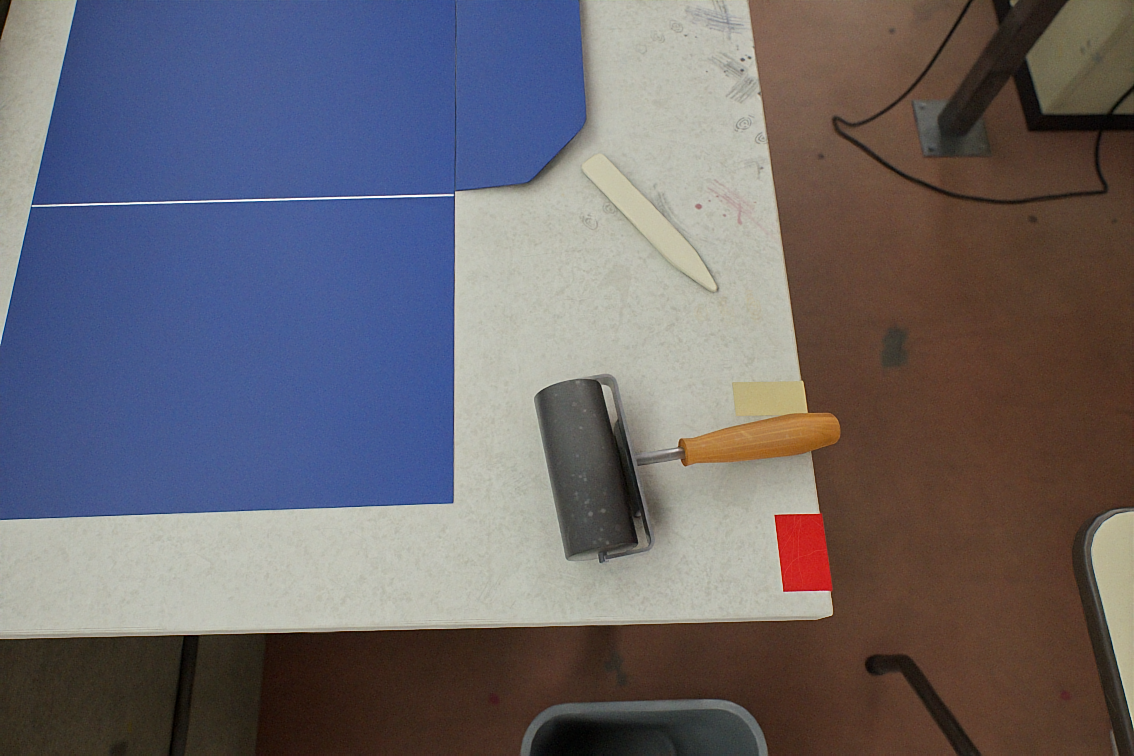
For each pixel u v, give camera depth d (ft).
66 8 2.152
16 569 1.635
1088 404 4.833
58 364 1.789
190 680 3.233
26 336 1.812
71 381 1.776
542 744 3.336
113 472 1.706
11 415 1.746
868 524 4.552
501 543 1.672
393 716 4.154
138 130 2.013
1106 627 1.575
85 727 2.578
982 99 5.142
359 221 1.933
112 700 2.743
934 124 5.522
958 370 4.896
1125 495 4.639
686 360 1.825
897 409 4.800
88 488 1.693
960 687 4.254
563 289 1.883
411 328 1.836
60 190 1.948
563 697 4.201
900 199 5.322
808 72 5.681
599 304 1.871
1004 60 4.824
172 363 1.795
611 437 1.628
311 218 1.933
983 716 4.206
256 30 2.132
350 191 1.962
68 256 1.885
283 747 4.093
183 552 1.654
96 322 1.827
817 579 1.657
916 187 5.357
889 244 5.199
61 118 2.022
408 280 1.879
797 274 5.109
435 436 1.747
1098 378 4.894
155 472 1.707
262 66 2.091
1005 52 4.763
